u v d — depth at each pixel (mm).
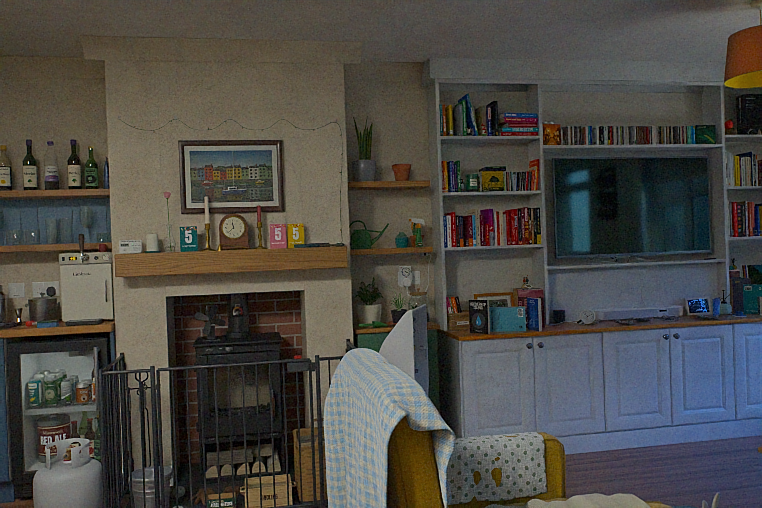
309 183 3900
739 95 4744
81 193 3857
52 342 3592
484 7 3379
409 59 4260
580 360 4104
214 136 3801
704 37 4020
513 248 4535
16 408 3559
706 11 3559
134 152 3722
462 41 3926
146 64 3733
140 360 3728
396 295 4407
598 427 4126
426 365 3850
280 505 3374
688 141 4594
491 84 4506
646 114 4735
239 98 3826
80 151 4049
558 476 2337
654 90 4727
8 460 3565
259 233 3771
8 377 3552
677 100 4780
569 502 1695
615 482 3583
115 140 3704
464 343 3968
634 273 4610
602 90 4654
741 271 4875
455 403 4071
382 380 1684
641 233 4606
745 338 4322
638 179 4602
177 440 4049
